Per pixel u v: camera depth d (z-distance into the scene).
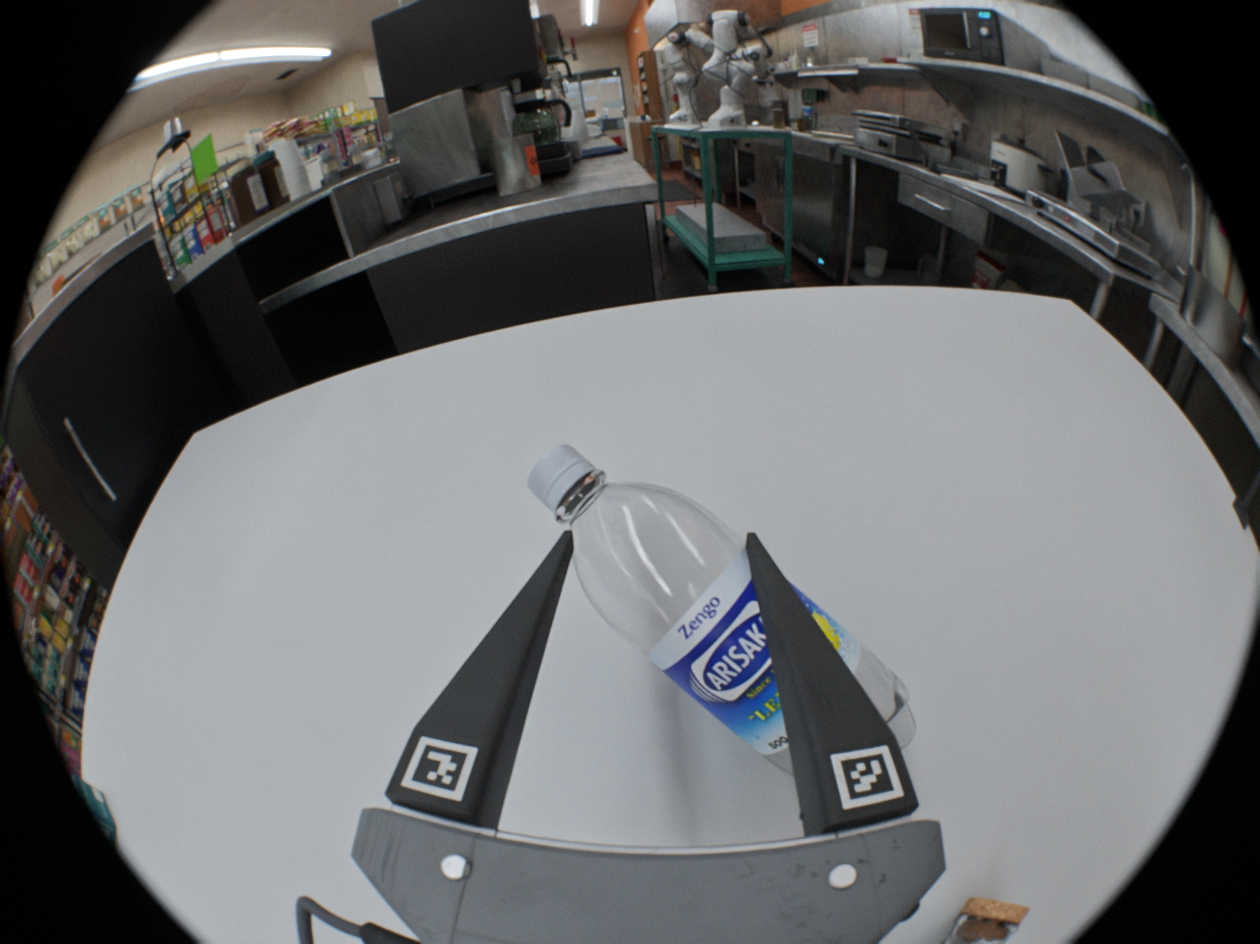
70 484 0.290
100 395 0.364
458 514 0.365
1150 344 0.491
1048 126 0.785
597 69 7.574
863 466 0.350
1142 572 0.209
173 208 0.594
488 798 0.083
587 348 0.528
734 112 1.646
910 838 0.057
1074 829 0.105
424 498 0.384
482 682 0.113
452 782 0.081
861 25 1.543
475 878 0.055
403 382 0.541
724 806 0.195
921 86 1.438
